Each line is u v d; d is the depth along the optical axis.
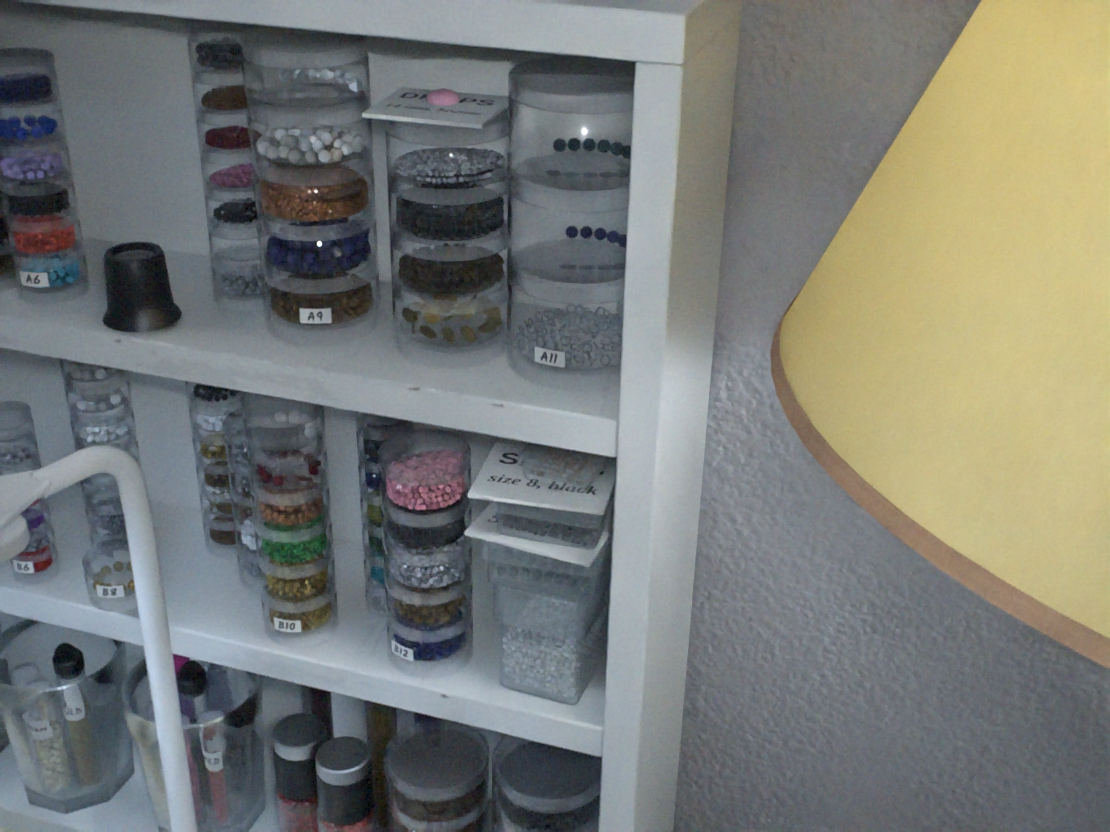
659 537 0.582
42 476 0.533
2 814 0.808
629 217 0.506
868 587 0.689
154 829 0.791
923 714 0.713
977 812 0.730
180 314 0.629
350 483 0.744
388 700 0.663
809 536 0.687
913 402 0.328
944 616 0.682
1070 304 0.297
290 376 0.592
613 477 0.611
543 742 0.642
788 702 0.738
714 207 0.576
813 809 0.766
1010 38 0.338
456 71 0.615
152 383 0.757
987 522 0.304
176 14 0.528
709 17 0.502
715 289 0.613
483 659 0.670
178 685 0.750
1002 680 0.688
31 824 0.803
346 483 0.745
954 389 0.318
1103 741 0.685
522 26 0.485
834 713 0.731
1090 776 0.697
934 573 0.673
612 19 0.473
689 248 0.539
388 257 0.671
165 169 0.690
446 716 0.655
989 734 0.705
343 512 0.755
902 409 0.331
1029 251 0.308
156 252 0.612
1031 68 0.324
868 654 0.707
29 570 0.715
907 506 0.322
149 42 0.659
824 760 0.748
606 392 0.572
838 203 0.604
